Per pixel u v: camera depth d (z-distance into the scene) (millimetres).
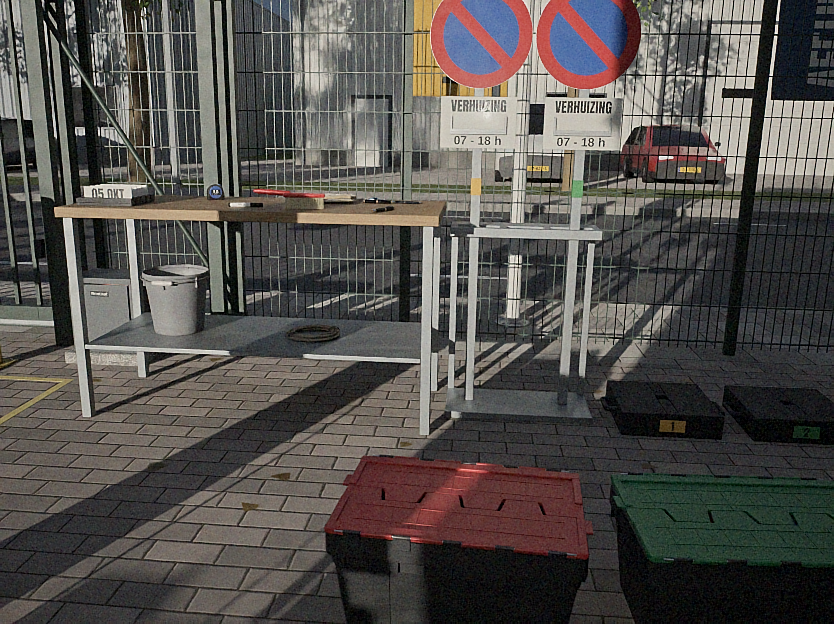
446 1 2823
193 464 2654
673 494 1864
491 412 3109
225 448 2792
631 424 2949
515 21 2818
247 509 2343
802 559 1569
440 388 3480
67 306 4023
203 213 2787
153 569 2017
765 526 1716
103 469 2604
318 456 2736
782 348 4212
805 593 1591
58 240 3915
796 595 1593
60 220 3923
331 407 3222
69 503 2363
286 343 3045
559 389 3194
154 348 2962
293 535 2199
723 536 1672
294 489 2481
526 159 4412
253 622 1806
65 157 4016
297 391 3413
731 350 4054
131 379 3542
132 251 3419
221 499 2406
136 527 2228
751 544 1640
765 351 4149
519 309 4645
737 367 3854
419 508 1779
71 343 4076
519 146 4380
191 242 3969
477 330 4507
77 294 2938
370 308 5027
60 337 4049
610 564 2071
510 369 3773
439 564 1647
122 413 3118
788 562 1555
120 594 1905
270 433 2936
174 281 3049
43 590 1915
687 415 2920
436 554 1642
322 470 2623
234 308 4037
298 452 2767
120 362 3737
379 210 2786
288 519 2289
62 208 2837
